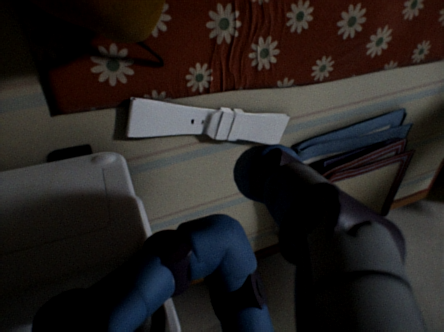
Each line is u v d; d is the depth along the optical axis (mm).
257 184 95
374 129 276
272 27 190
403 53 243
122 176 166
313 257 55
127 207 144
